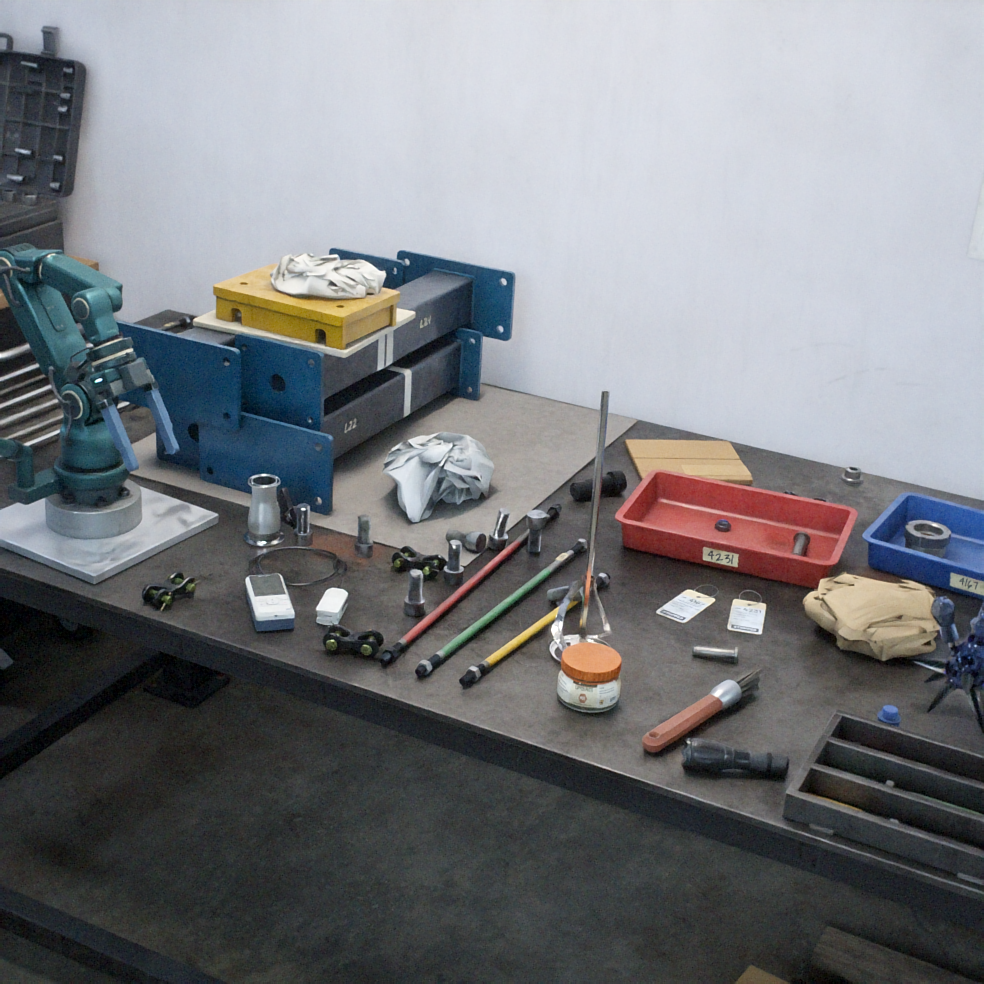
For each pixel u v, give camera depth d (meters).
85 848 3.201
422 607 2.310
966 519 2.654
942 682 2.227
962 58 2.649
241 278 2.753
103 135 3.536
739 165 2.888
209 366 2.585
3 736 3.547
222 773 3.467
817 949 2.946
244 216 3.434
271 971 2.906
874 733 2.051
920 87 2.696
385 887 3.145
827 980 2.945
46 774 3.425
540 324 3.189
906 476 2.942
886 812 1.921
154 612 2.276
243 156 3.382
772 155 2.853
